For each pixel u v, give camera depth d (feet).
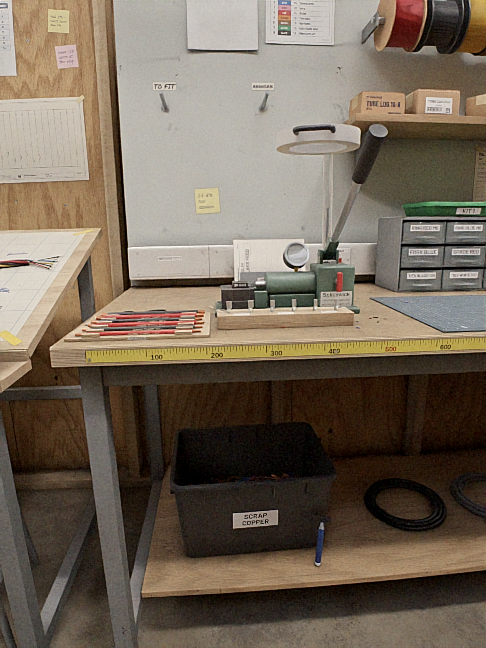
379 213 4.421
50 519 5.099
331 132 2.153
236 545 3.581
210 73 3.995
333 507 4.222
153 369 2.416
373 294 3.716
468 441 6.296
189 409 5.860
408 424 6.006
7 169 4.967
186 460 4.332
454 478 4.645
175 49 3.924
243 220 4.345
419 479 4.650
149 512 4.273
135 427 5.556
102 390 2.409
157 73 3.963
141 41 3.887
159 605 3.896
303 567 3.465
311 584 3.325
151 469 5.013
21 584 2.688
